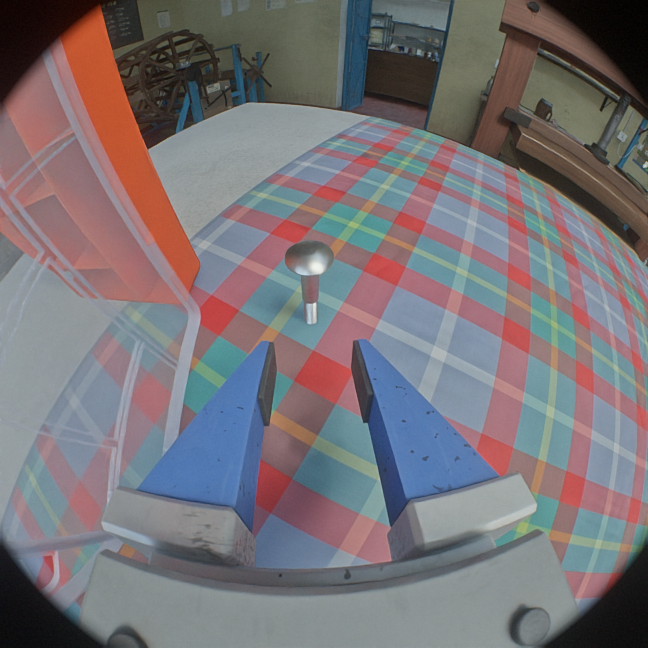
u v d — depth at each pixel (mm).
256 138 349
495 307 189
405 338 173
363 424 144
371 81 3206
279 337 171
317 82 2288
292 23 1672
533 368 161
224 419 66
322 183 268
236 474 51
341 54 1923
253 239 218
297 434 140
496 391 153
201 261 205
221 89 1802
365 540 110
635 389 145
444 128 2123
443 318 182
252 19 1695
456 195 274
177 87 1510
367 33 1927
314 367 161
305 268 119
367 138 353
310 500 121
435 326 178
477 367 162
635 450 113
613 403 141
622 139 937
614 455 116
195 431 61
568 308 193
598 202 502
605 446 122
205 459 54
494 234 240
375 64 2905
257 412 76
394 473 55
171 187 275
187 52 1516
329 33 1690
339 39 1726
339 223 231
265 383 83
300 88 2432
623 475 105
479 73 1441
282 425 142
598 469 114
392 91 3211
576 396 148
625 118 784
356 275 199
